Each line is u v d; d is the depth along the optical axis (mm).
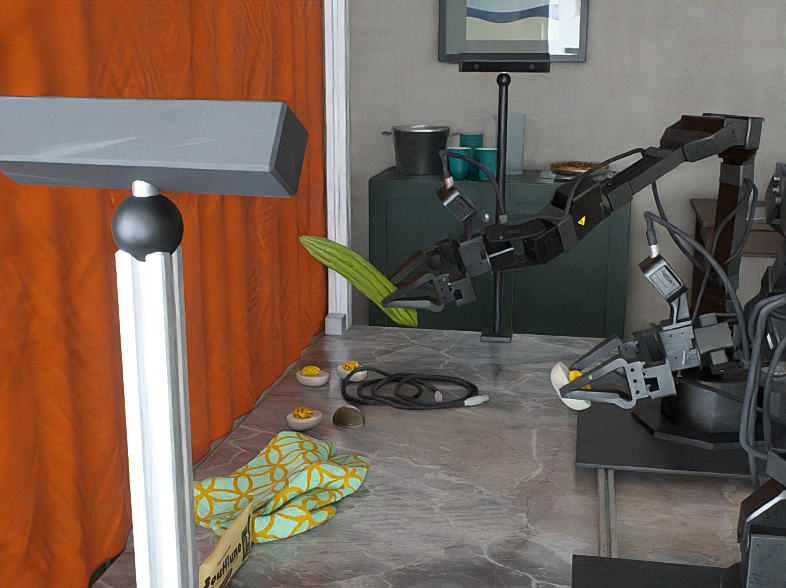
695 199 4127
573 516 1266
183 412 419
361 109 4355
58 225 1005
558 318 3935
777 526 850
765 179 4089
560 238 1309
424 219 3951
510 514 1271
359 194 4444
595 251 3846
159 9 1234
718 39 4002
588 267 3866
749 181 1386
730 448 1409
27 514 975
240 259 1552
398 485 1354
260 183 371
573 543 1197
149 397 410
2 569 950
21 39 929
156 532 424
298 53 1821
